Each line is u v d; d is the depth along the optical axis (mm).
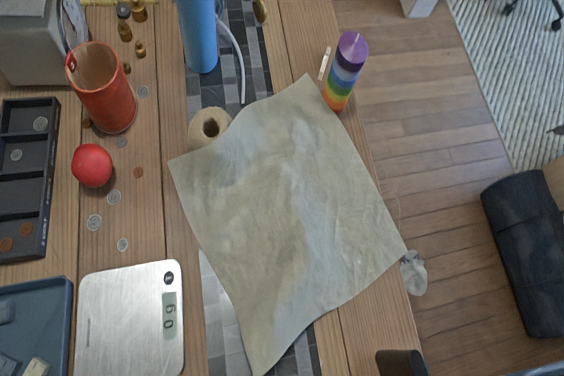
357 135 697
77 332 486
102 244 548
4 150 565
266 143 635
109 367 479
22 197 548
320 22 783
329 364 544
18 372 472
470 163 1639
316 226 585
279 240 570
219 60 700
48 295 509
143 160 605
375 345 565
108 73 603
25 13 487
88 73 578
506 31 1991
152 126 630
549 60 1979
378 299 592
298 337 548
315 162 659
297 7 786
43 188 538
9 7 486
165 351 497
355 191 653
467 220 1532
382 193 1507
